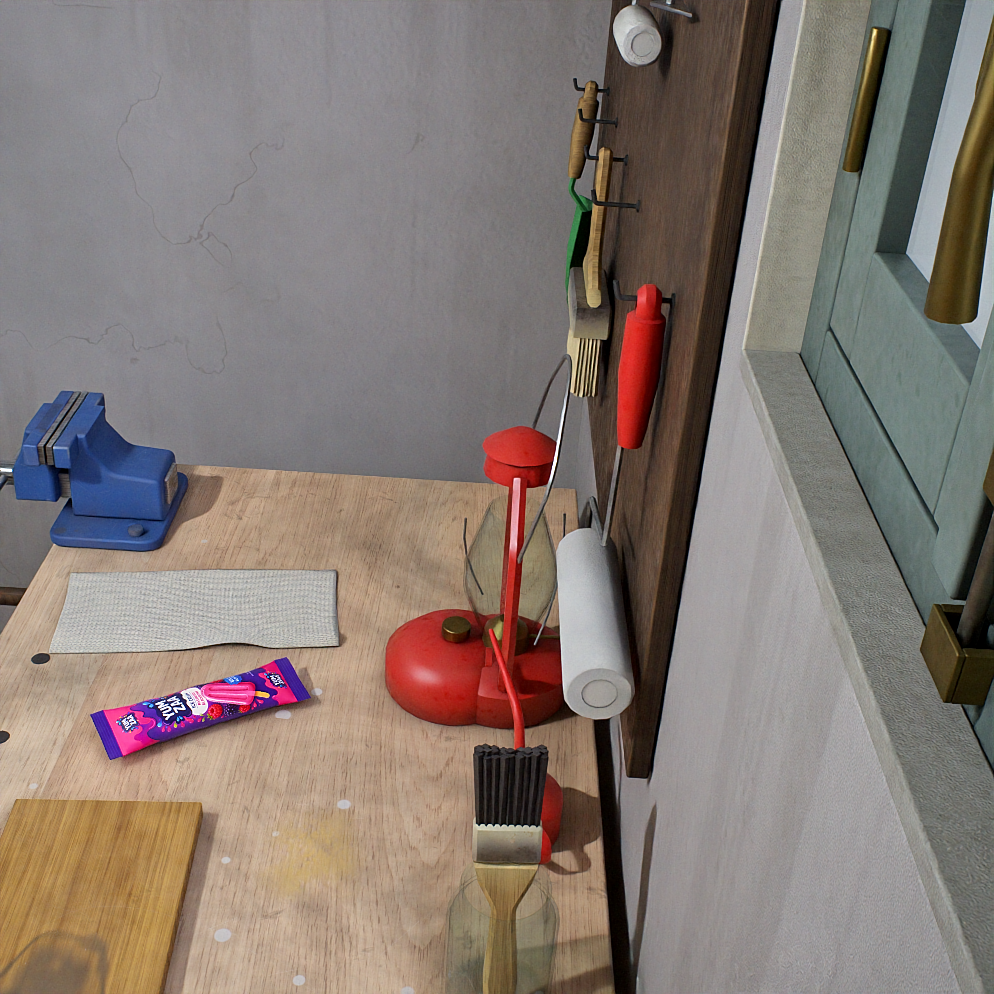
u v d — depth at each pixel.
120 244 1.771
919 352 0.549
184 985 0.973
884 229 0.620
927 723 0.465
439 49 1.632
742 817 0.675
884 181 0.614
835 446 0.652
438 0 1.602
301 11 1.611
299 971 0.991
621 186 1.320
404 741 1.226
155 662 1.305
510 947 0.942
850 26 0.663
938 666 0.464
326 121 1.681
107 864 1.048
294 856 1.092
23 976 0.949
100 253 1.778
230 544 1.502
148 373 1.871
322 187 1.726
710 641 0.793
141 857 1.056
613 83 1.488
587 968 1.011
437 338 1.836
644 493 0.993
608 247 1.421
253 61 1.643
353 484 1.642
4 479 1.501
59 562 1.447
